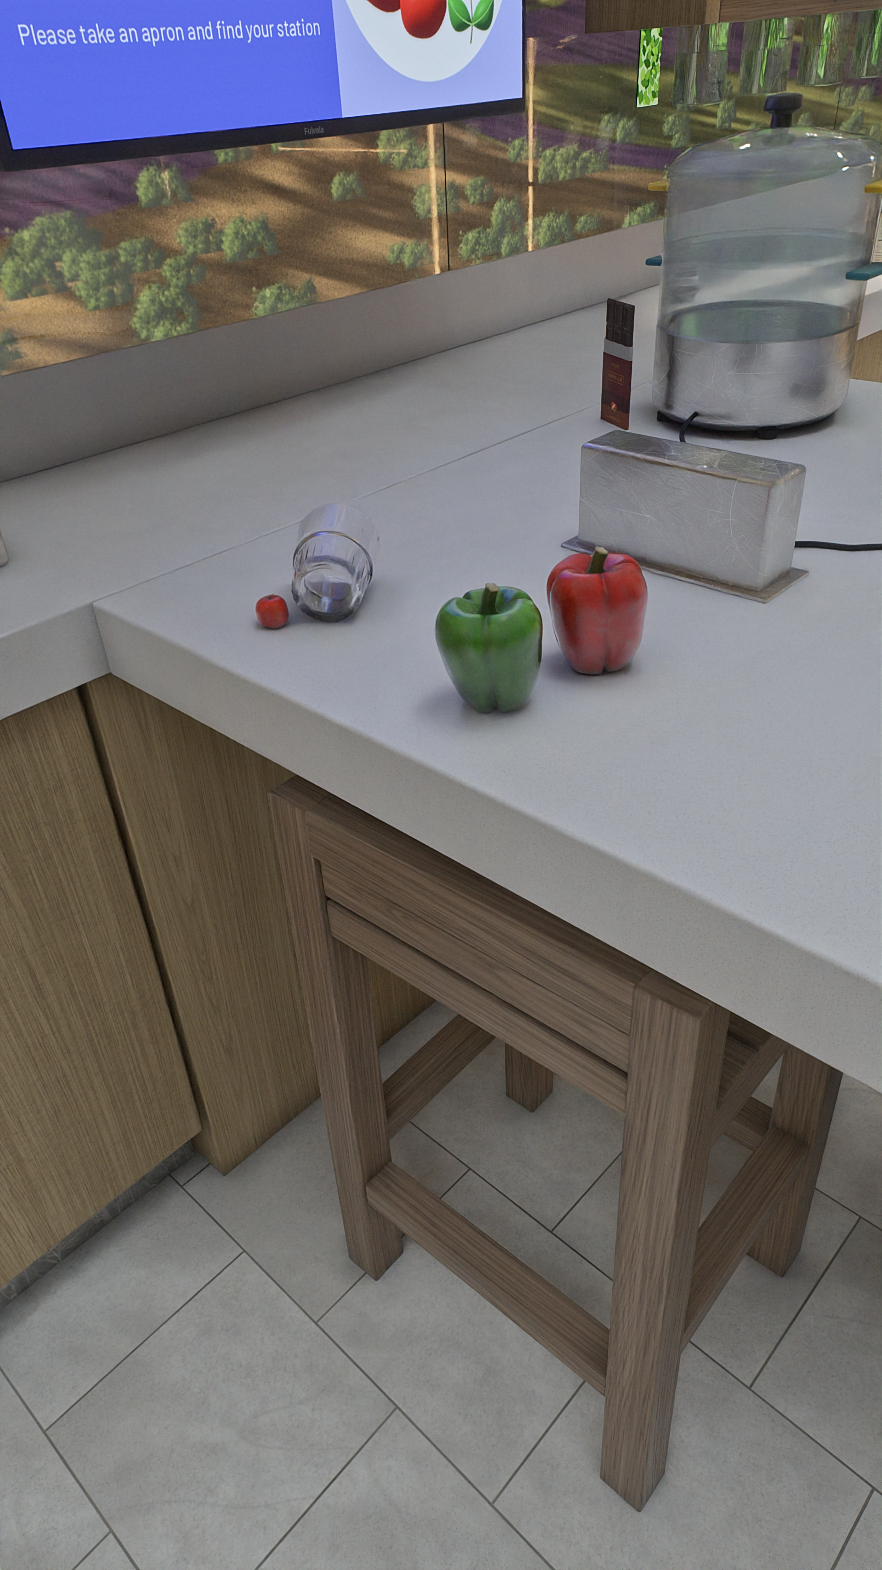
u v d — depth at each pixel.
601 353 1.739
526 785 0.725
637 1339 0.993
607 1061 0.843
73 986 1.201
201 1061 1.412
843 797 0.695
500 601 0.787
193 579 1.053
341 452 1.375
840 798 0.694
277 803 0.979
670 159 2.079
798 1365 1.290
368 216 1.603
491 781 0.731
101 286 1.344
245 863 1.334
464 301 1.805
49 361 1.330
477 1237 1.217
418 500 1.210
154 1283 1.417
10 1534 1.191
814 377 1.280
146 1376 1.319
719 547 0.956
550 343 1.819
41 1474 1.238
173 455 1.399
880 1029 0.572
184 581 1.050
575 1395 1.273
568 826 0.684
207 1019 1.390
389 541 1.111
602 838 0.672
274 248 1.505
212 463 1.363
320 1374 1.308
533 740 0.773
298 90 1.152
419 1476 1.211
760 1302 1.354
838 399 1.326
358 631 0.938
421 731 0.791
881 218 2.153
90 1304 1.399
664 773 0.728
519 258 1.865
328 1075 1.192
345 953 1.080
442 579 1.022
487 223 1.786
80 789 1.109
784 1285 1.370
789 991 0.606
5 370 1.295
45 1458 1.251
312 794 0.976
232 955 1.380
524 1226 1.454
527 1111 1.610
